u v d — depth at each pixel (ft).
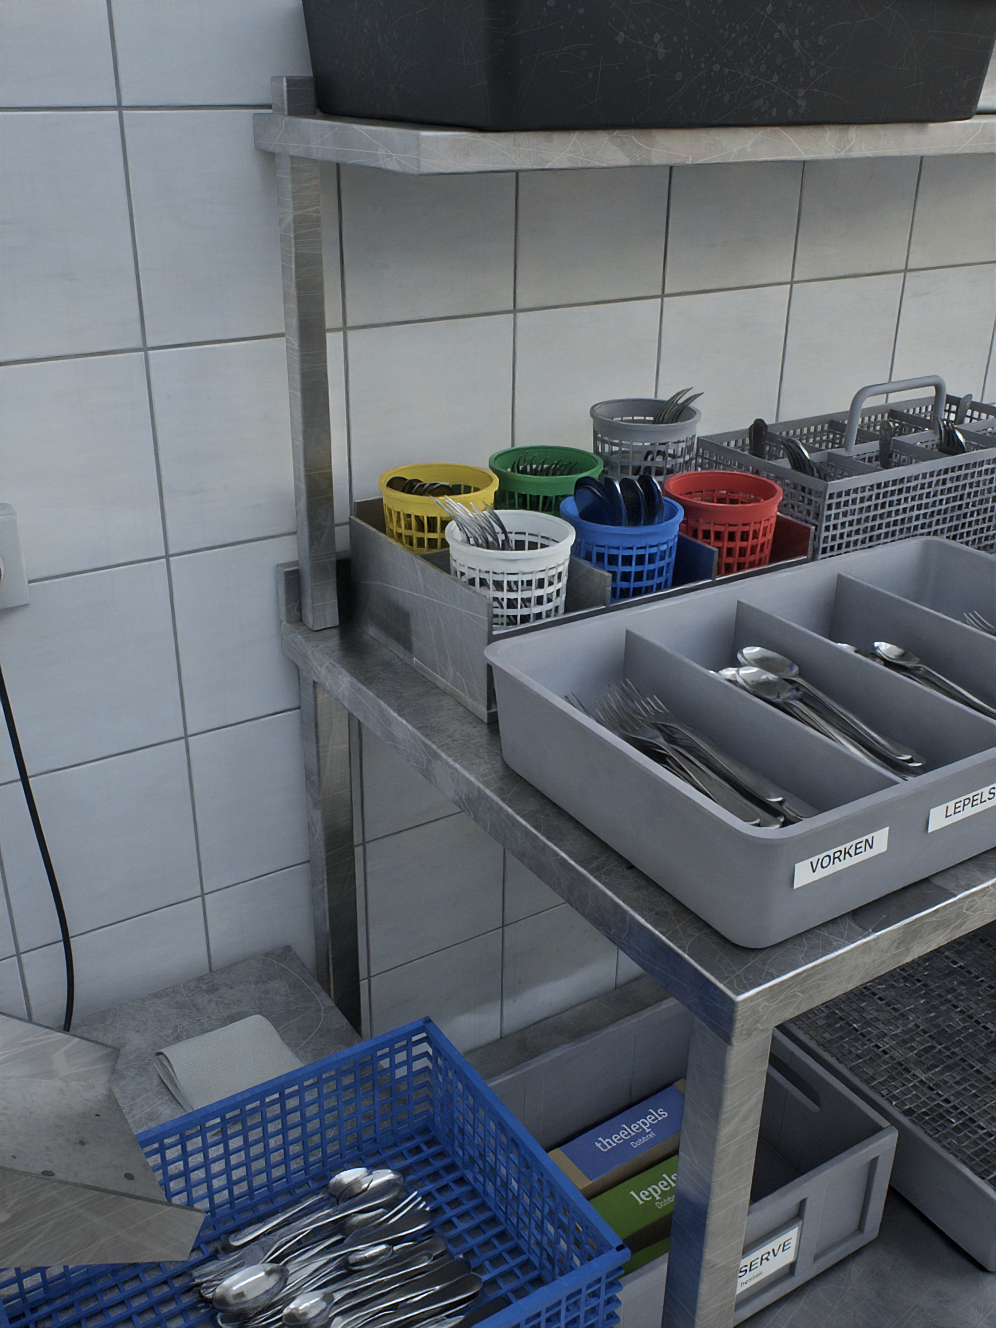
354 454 4.316
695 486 4.301
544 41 2.897
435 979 5.480
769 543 4.148
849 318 5.327
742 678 3.509
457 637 3.713
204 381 3.940
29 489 3.777
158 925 4.606
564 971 5.921
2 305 3.548
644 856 2.972
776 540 4.263
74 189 3.536
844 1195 4.541
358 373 4.211
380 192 4.017
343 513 4.378
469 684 3.715
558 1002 5.981
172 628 4.196
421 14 3.064
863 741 3.328
